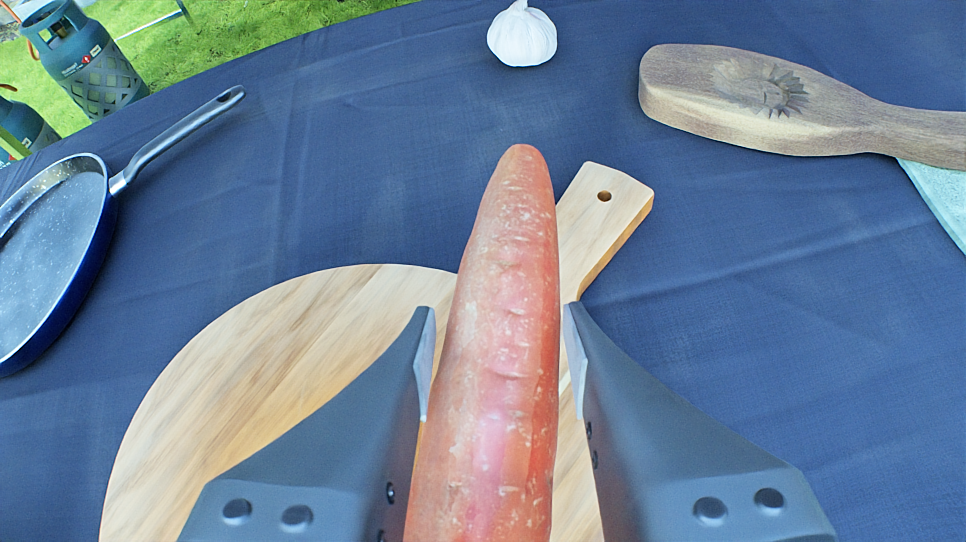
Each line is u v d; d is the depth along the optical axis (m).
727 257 0.257
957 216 0.233
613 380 0.090
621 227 0.259
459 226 0.300
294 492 0.065
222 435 0.242
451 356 0.121
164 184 0.383
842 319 0.225
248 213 0.342
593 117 0.326
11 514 0.256
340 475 0.069
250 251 0.323
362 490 0.068
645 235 0.274
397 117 0.361
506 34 0.336
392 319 0.258
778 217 0.263
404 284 0.267
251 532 0.059
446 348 0.126
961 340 0.203
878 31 0.330
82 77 1.595
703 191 0.281
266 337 0.267
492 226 0.131
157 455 0.242
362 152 0.349
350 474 0.070
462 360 0.118
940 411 0.190
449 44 0.397
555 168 0.309
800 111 0.263
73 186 0.408
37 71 2.603
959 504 0.171
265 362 0.259
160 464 0.239
